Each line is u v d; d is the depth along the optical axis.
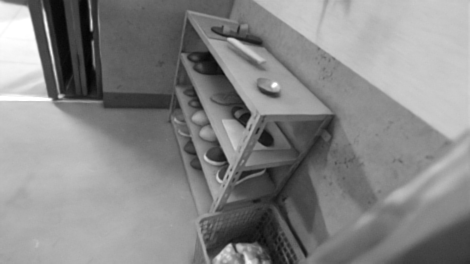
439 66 0.553
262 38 1.190
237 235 1.120
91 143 1.352
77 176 1.173
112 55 1.395
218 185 1.006
